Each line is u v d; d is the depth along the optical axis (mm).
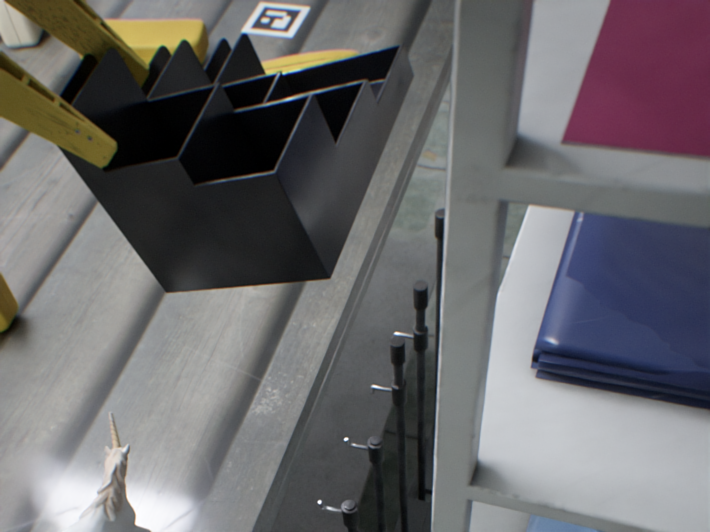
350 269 857
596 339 408
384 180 931
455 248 278
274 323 824
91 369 810
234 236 457
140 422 768
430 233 2108
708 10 282
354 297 860
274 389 777
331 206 457
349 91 490
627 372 400
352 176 475
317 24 1116
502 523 568
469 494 393
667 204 242
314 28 1112
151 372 802
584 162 247
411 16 1107
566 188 248
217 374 793
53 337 838
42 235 927
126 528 637
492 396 416
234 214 442
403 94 523
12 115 414
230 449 742
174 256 488
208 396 779
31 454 758
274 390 776
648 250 430
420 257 1714
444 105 2394
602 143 250
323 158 447
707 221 242
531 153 252
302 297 841
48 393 797
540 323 440
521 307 448
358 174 481
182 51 494
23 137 1031
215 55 546
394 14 1113
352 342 1600
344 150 465
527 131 258
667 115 254
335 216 462
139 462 743
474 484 388
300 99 437
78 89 450
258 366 795
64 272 891
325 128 446
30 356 826
